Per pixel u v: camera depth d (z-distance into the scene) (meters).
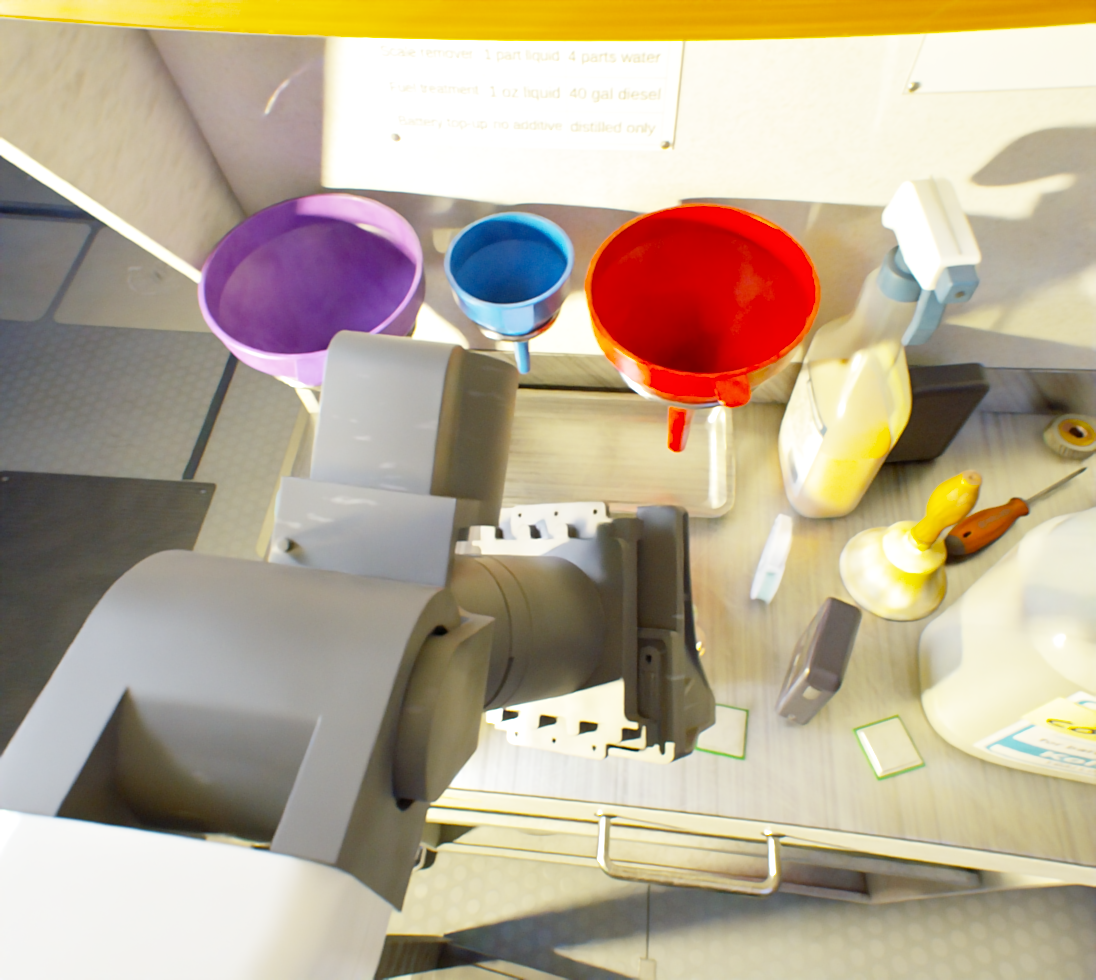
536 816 1.011
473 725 0.201
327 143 0.542
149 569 0.173
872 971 1.319
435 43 0.471
